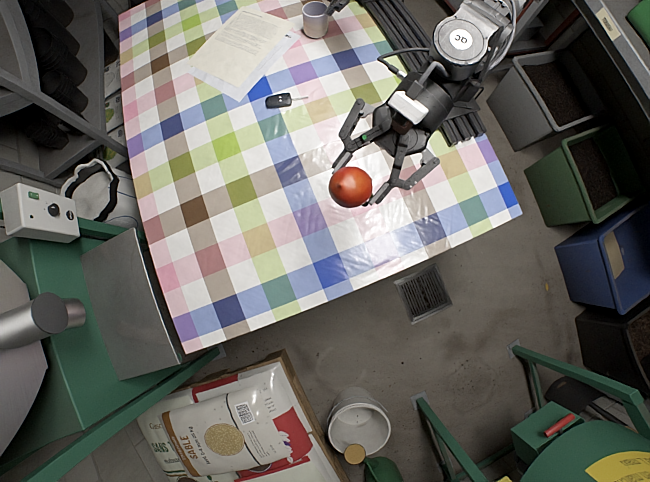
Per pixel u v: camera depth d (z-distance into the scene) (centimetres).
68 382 50.2
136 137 67.9
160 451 95.0
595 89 115.4
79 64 94.6
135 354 70.0
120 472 79.3
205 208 65.7
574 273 132.9
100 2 117.5
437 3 167.2
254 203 66.0
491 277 143.9
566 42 125.2
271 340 138.7
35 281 52.4
